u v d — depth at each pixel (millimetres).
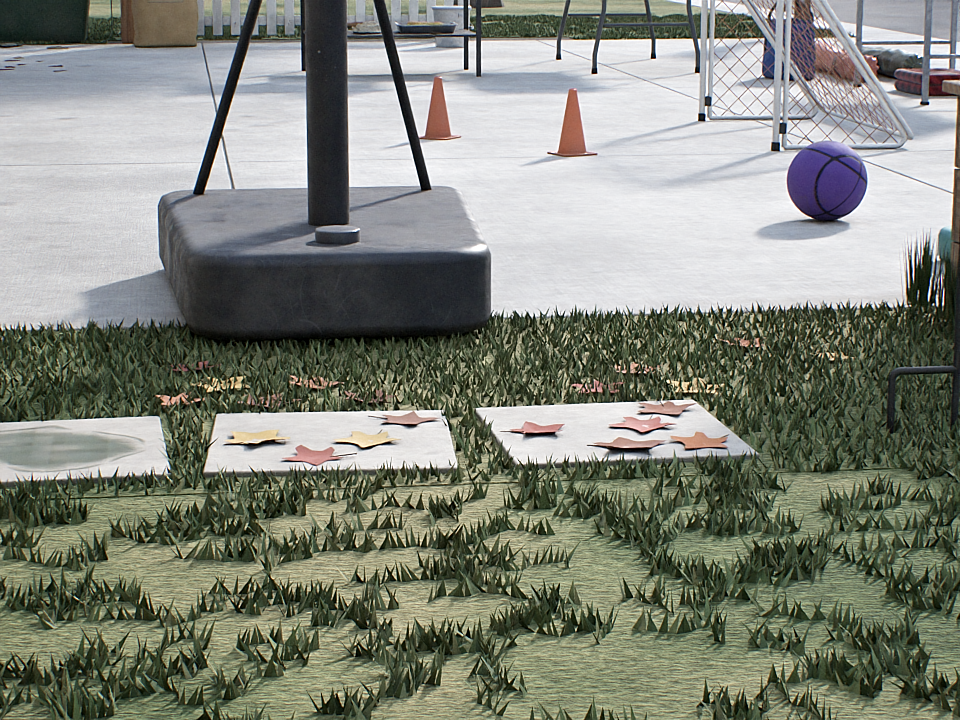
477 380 3965
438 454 3393
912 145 7826
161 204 4998
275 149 7700
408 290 4236
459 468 3286
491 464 3307
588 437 3502
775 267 5182
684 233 5721
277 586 2694
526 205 6257
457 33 11049
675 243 5551
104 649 2527
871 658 2444
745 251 5422
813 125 8542
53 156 7486
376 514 3022
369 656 2502
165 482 3250
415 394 3819
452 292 4253
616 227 5828
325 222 4537
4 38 13676
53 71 11345
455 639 2514
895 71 10154
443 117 8034
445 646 2508
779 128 7631
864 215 6054
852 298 4772
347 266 4210
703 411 3682
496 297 4784
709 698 2362
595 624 2620
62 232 5740
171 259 4642
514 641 2544
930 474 3288
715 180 6827
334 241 4294
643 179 6853
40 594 2696
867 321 4498
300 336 4233
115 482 3219
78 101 9598
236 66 4811
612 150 7667
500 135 8170
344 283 4216
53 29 13698
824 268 5167
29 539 2938
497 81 10692
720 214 6074
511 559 2836
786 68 7591
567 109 7505
